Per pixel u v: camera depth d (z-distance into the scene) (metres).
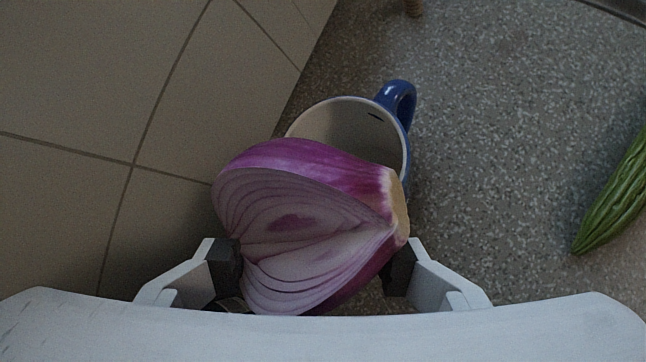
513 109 0.172
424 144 0.210
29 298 0.062
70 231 0.158
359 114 0.165
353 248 0.080
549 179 0.155
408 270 0.089
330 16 0.267
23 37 0.089
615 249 0.122
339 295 0.079
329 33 0.266
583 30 0.133
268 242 0.110
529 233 0.161
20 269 0.135
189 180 0.228
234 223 0.113
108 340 0.053
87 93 0.132
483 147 0.185
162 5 0.138
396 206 0.079
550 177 0.155
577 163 0.143
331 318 0.059
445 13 0.202
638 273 0.108
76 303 0.063
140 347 0.052
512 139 0.172
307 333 0.054
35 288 0.068
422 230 0.206
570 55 0.143
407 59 0.221
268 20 0.208
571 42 0.141
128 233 0.200
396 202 0.079
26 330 0.052
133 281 0.223
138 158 0.180
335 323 0.057
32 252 0.140
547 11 0.150
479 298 0.066
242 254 0.120
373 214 0.074
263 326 0.057
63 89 0.119
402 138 0.132
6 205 0.117
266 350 0.051
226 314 0.062
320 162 0.079
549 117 0.156
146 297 0.076
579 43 0.137
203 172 0.237
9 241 0.124
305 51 0.265
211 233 0.282
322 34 0.270
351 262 0.079
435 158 0.205
